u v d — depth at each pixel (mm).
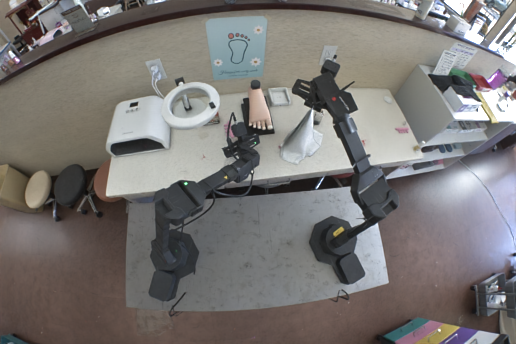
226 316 1194
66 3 2459
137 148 890
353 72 983
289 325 1173
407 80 1030
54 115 875
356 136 461
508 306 757
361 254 800
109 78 790
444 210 1493
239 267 781
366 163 464
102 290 1204
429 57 863
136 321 1136
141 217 851
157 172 854
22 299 1047
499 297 960
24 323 955
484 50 727
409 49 826
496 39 2245
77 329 1041
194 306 710
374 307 1201
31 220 1371
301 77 997
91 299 1163
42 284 1146
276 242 824
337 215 871
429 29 680
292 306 1228
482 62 835
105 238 1371
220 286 748
